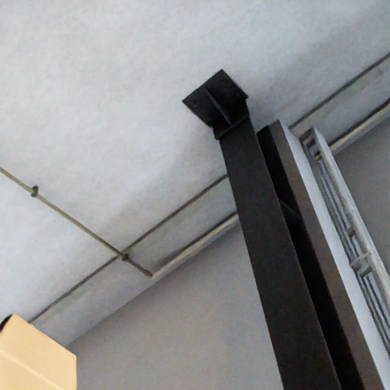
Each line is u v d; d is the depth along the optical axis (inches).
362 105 136.35
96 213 143.07
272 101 132.88
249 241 107.66
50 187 137.55
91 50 121.38
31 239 144.75
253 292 135.20
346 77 132.00
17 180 132.99
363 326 96.53
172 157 137.38
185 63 125.45
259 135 135.44
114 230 146.46
